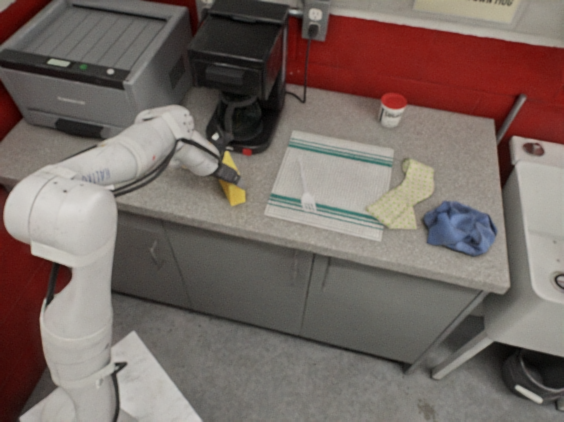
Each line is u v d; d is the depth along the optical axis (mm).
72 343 564
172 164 930
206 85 1064
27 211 466
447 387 1721
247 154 1208
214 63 1006
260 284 1394
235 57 980
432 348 1466
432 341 1421
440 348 1817
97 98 1106
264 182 1166
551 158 1321
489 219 1090
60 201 469
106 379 661
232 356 1774
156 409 994
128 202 1112
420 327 1360
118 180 626
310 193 1143
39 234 472
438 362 1781
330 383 1719
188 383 1705
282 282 1343
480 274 1009
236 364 1755
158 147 682
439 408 1672
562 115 1287
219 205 1114
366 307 1340
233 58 983
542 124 1328
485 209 1129
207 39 1017
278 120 1291
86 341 572
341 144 1260
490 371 1764
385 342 1524
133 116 1130
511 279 1186
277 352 1789
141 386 1024
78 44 1179
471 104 1332
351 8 1185
